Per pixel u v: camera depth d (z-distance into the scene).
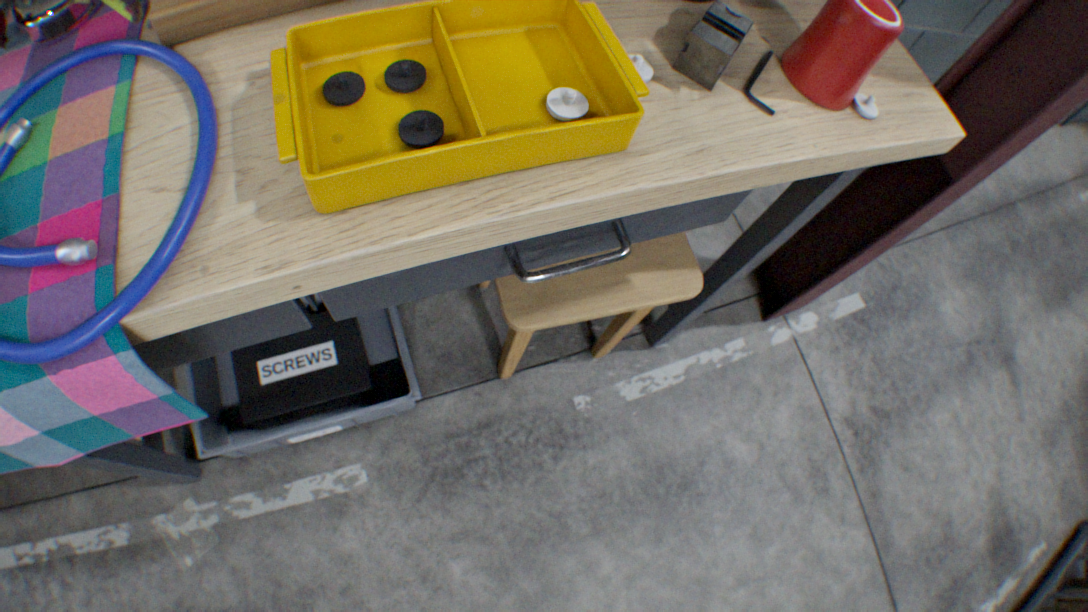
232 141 0.313
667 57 0.409
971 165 0.672
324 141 0.320
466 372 1.156
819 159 0.406
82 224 0.269
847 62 0.379
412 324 1.175
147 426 0.339
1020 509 1.258
